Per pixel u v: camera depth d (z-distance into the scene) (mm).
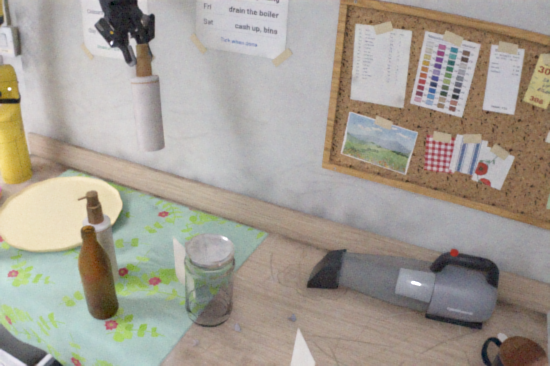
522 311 958
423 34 818
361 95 922
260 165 1112
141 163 1272
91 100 1246
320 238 1114
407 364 838
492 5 751
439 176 930
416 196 982
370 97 916
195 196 1218
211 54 1030
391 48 854
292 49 948
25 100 1366
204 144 1153
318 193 1081
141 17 917
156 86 909
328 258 984
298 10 904
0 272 970
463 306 875
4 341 1424
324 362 838
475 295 869
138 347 838
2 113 1189
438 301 888
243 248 1105
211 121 1113
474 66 803
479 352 862
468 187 913
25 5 1193
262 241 1131
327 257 989
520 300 964
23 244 1046
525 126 811
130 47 883
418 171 944
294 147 1052
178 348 847
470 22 768
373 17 841
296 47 942
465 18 768
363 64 891
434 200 969
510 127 824
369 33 858
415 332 906
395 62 863
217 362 826
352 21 861
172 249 1086
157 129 936
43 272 986
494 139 848
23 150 1261
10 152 1232
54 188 1257
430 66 838
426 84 857
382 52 865
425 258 1020
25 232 1084
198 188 1201
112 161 1291
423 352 863
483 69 800
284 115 1026
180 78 1093
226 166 1155
